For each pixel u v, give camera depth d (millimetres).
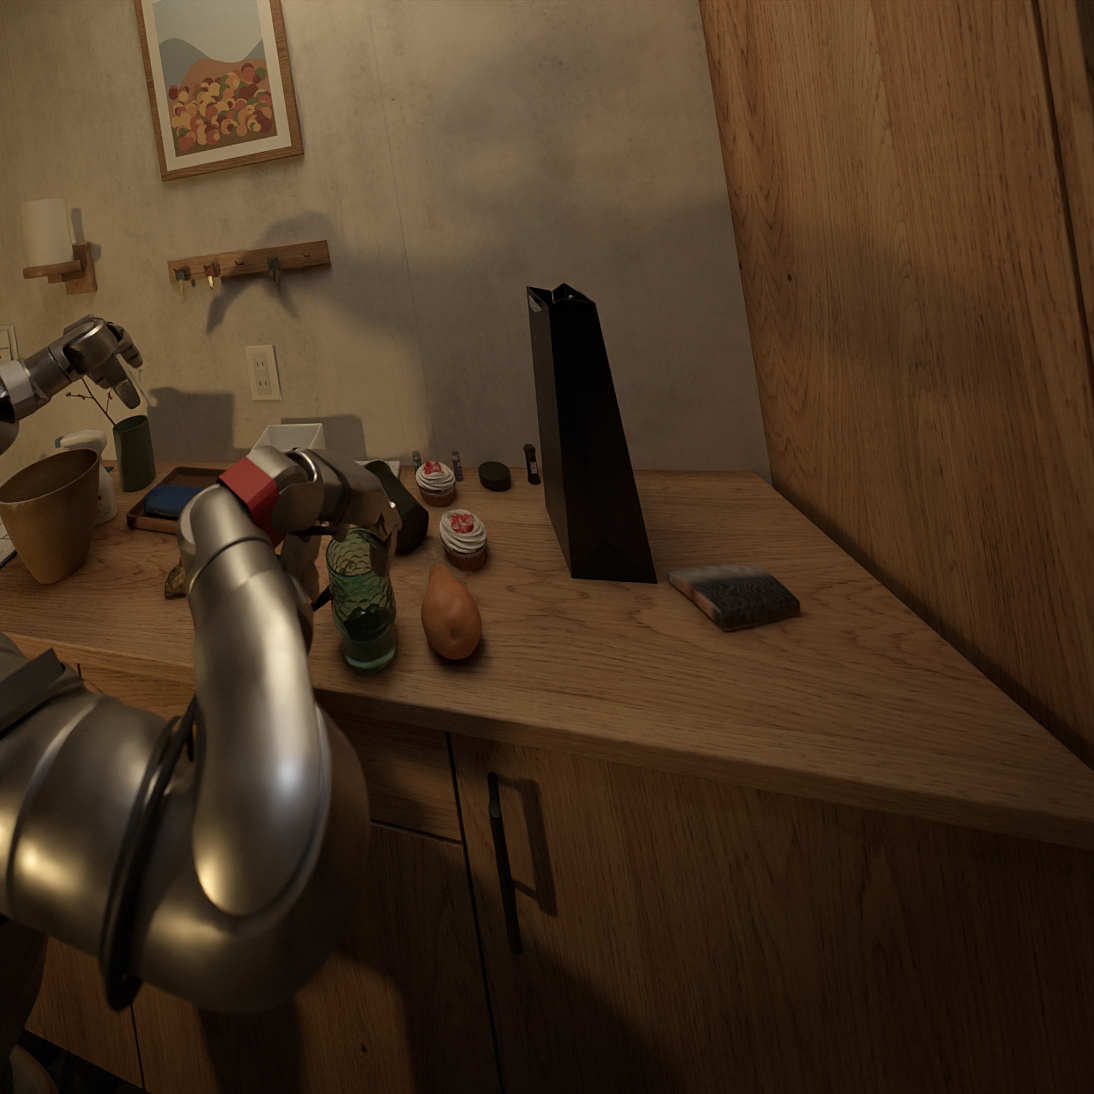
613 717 402
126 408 1011
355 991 486
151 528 753
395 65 806
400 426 833
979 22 342
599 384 541
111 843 177
